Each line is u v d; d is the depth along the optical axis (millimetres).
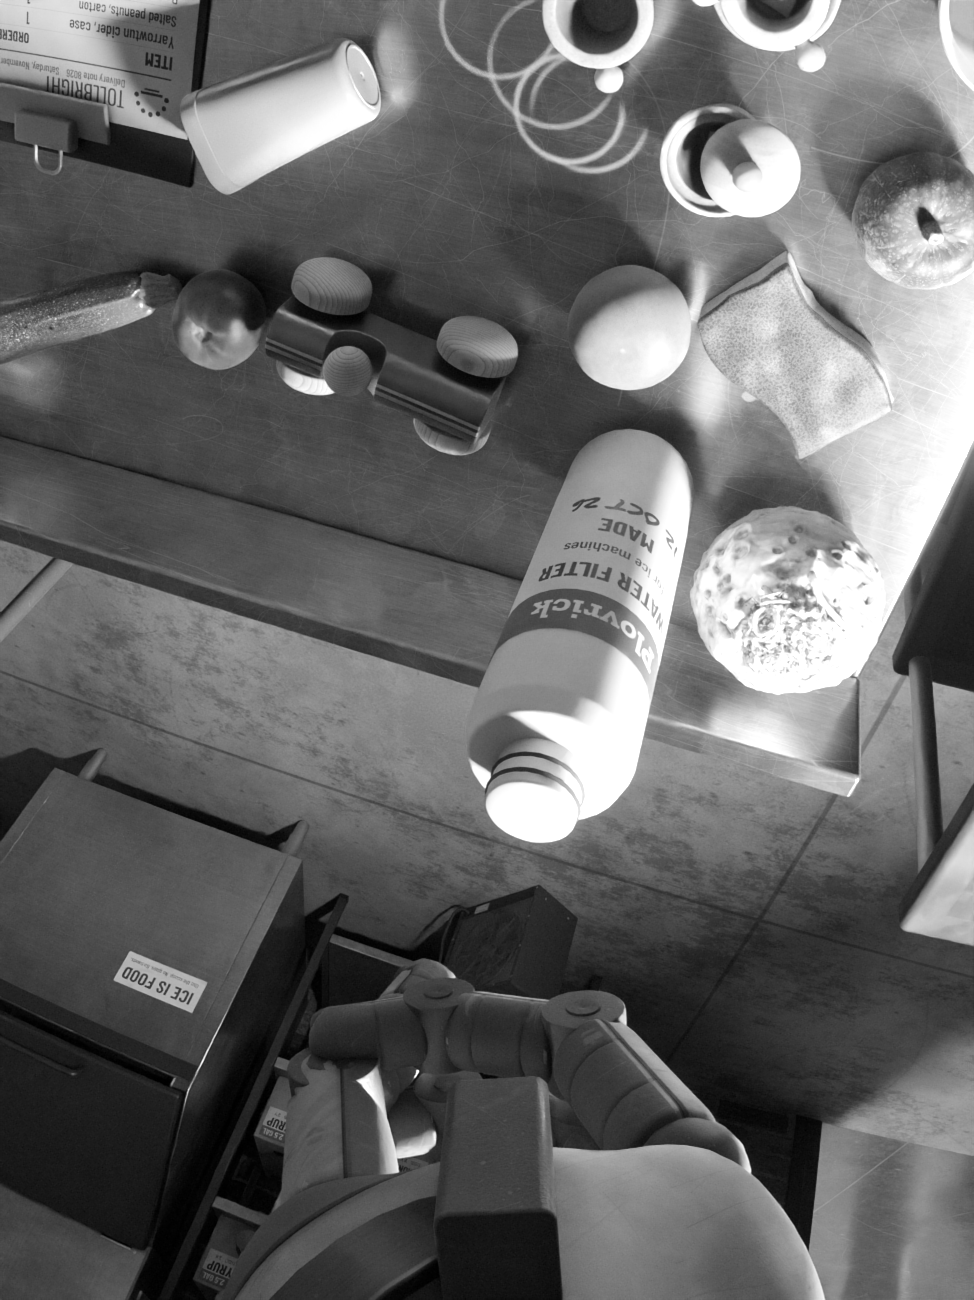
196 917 2307
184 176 585
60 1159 1961
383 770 2391
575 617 458
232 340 598
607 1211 120
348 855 2679
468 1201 104
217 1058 2152
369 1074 194
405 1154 204
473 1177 109
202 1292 2127
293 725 2379
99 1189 1947
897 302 520
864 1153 3069
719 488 630
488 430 623
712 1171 132
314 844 2693
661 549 521
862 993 2456
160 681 2424
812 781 633
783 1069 2814
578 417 626
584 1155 135
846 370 529
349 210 577
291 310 575
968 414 547
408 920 2813
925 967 2318
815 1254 3844
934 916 851
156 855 2417
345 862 2707
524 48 488
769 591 554
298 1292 104
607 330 518
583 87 494
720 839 2212
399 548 731
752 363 542
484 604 697
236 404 694
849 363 525
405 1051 201
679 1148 138
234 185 527
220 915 2322
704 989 2631
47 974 2129
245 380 678
